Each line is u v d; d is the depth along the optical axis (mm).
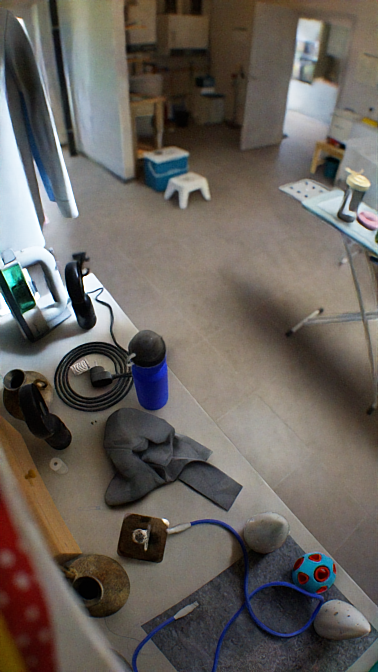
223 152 3905
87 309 773
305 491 1384
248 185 3269
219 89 4543
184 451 636
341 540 1216
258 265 2402
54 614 136
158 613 441
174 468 599
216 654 382
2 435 523
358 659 347
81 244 2564
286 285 2269
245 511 564
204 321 2048
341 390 1731
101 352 790
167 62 4004
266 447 1536
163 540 520
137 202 2990
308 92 5234
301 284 2280
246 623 423
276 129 4038
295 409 1665
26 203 810
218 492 582
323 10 2409
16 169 724
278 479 1430
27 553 148
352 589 445
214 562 503
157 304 2137
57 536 446
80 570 423
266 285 2264
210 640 405
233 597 456
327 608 409
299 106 5615
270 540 452
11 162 700
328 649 371
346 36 3974
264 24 2639
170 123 4806
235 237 2626
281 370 1822
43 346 807
